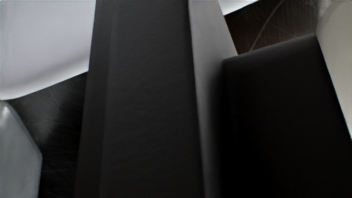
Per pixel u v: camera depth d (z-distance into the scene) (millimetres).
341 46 221
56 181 386
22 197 423
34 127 318
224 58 50
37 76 166
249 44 227
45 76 164
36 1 165
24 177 387
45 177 382
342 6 201
